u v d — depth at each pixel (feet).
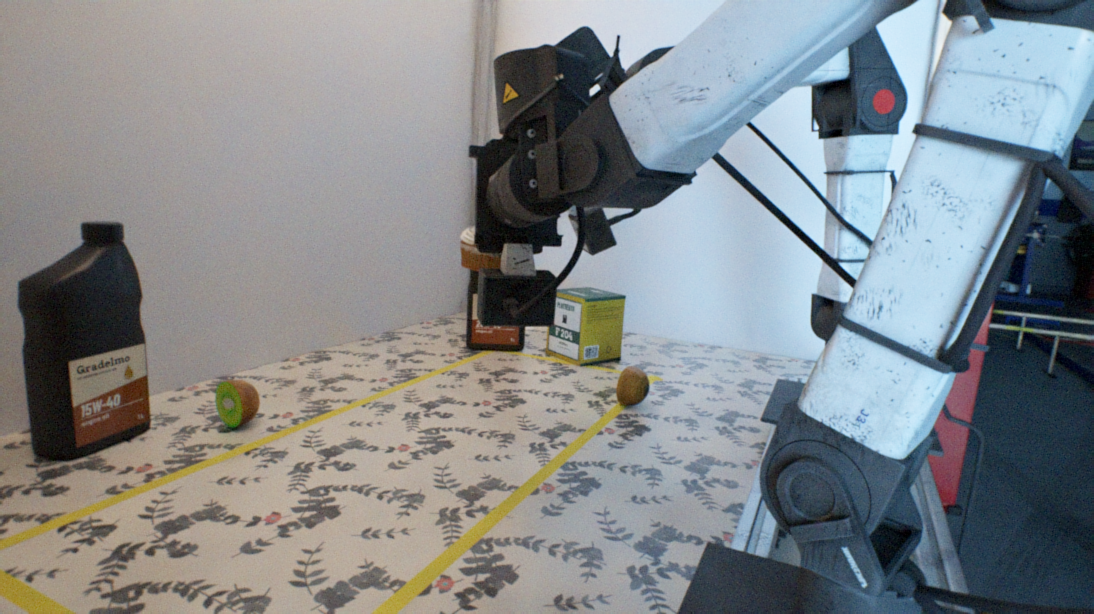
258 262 3.090
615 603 1.502
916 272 0.949
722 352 4.034
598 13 4.221
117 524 1.699
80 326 2.015
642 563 1.673
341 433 2.408
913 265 0.951
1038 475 8.344
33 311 1.939
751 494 1.887
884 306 0.985
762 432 2.675
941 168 0.913
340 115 3.451
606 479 2.155
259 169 3.024
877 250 0.986
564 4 4.313
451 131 4.410
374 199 3.789
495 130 4.680
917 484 2.055
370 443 2.334
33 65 2.130
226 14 2.757
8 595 1.386
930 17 3.426
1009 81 0.832
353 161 3.587
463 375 3.233
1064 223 28.994
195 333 2.829
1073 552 6.434
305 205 3.312
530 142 1.487
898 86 2.270
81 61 2.263
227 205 2.892
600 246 2.269
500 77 1.515
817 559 1.040
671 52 1.202
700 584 1.398
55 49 2.183
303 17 3.136
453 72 4.339
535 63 1.476
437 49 4.145
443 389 2.995
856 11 1.004
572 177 1.341
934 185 0.922
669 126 1.205
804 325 3.941
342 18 3.368
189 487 1.925
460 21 4.334
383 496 1.948
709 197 4.081
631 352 3.901
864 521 1.007
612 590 1.551
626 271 4.397
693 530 1.854
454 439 2.417
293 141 3.185
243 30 2.844
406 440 2.381
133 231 2.518
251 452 2.196
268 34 2.966
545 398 2.952
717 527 1.879
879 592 0.982
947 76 0.883
